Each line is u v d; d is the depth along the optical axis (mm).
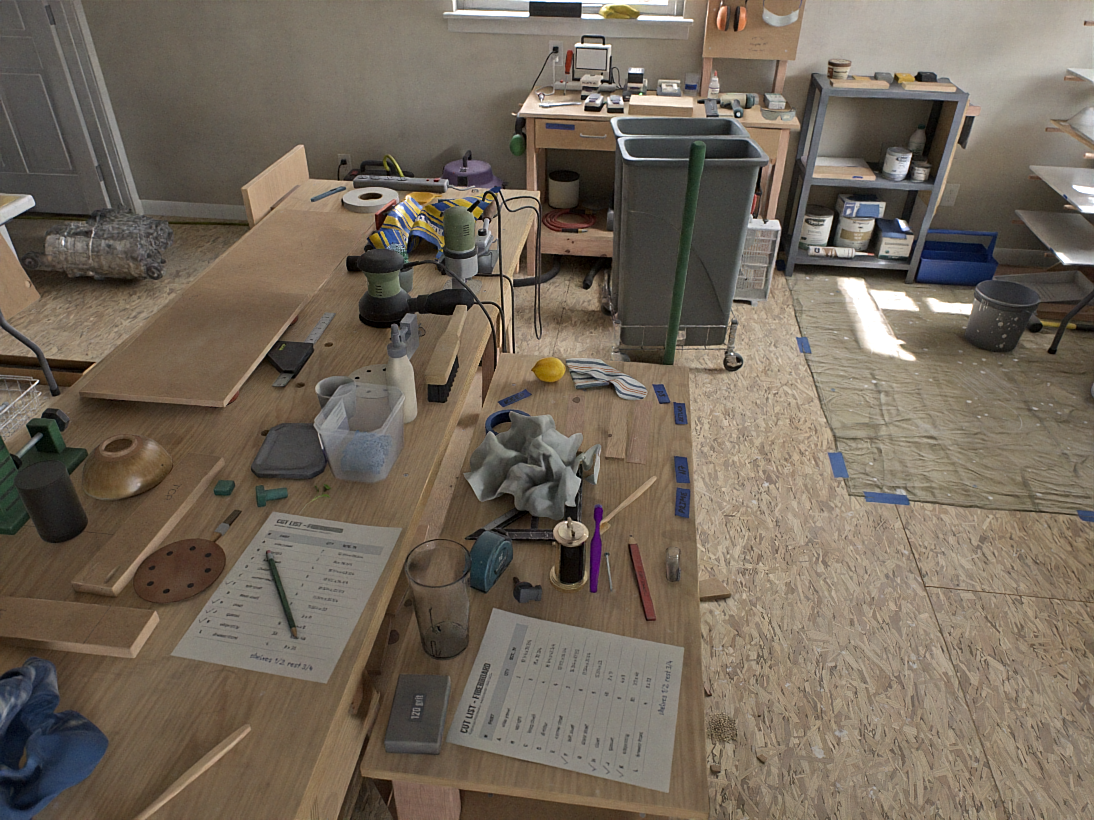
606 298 3557
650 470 1427
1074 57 3565
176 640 1033
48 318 3547
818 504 2555
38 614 1042
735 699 1953
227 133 4277
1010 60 3605
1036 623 2159
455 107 4043
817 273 4010
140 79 4170
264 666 1000
